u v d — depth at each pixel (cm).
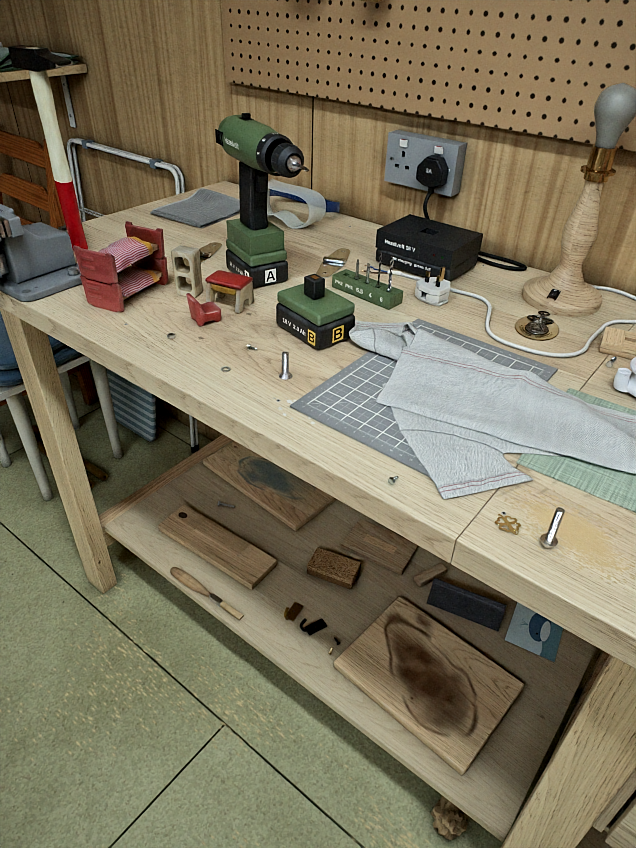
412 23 101.2
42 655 144.8
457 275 104.1
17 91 186.5
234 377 78.8
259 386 77.3
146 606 156.4
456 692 115.0
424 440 68.5
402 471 65.1
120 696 137.3
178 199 135.9
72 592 159.3
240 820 118.2
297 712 135.4
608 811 70.9
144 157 162.2
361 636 124.1
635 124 88.2
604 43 86.0
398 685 115.8
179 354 83.1
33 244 95.3
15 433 211.2
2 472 195.3
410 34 102.2
